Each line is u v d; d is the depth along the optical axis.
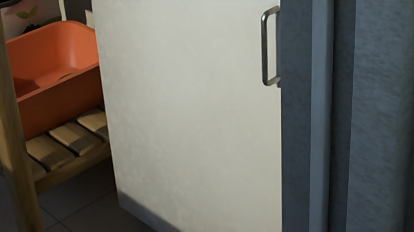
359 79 0.853
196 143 1.426
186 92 1.393
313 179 0.995
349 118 0.942
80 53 2.082
